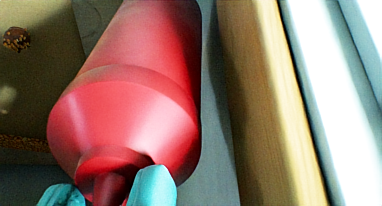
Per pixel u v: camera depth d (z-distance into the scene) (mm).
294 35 153
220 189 279
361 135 127
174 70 183
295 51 151
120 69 164
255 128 157
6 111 628
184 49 213
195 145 171
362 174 118
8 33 432
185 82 184
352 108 133
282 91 139
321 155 126
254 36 164
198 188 378
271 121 139
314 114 133
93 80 158
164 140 159
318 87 136
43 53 492
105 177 149
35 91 575
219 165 286
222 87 286
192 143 169
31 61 507
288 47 153
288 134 129
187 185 459
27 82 552
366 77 142
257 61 158
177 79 178
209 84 340
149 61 177
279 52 150
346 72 142
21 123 668
